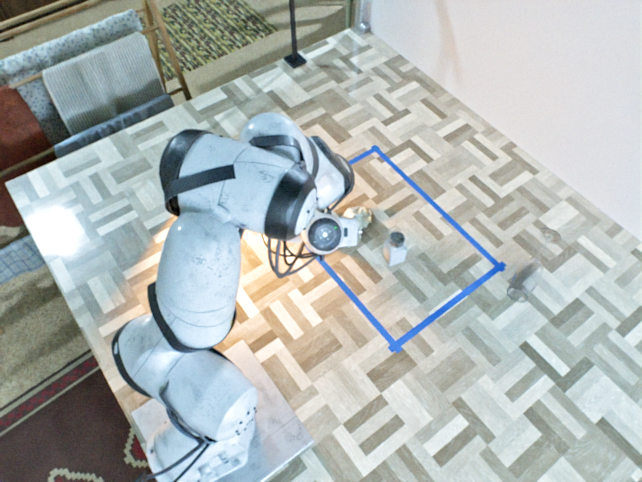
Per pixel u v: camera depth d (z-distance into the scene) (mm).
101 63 1720
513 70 1447
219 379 757
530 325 1248
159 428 1026
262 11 3142
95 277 1302
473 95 1626
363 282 1307
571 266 1343
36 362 1899
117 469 1697
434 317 1255
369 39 1866
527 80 1425
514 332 1237
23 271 1912
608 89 1242
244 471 1042
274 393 1131
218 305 671
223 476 1036
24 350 1923
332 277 1313
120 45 1710
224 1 3193
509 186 1491
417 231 1397
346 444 1089
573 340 1228
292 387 1154
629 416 1131
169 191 662
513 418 1124
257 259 1340
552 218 1429
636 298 1294
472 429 1110
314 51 1822
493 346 1216
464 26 1512
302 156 769
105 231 1381
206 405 740
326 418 1118
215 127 1605
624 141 1278
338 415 1122
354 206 1441
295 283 1302
